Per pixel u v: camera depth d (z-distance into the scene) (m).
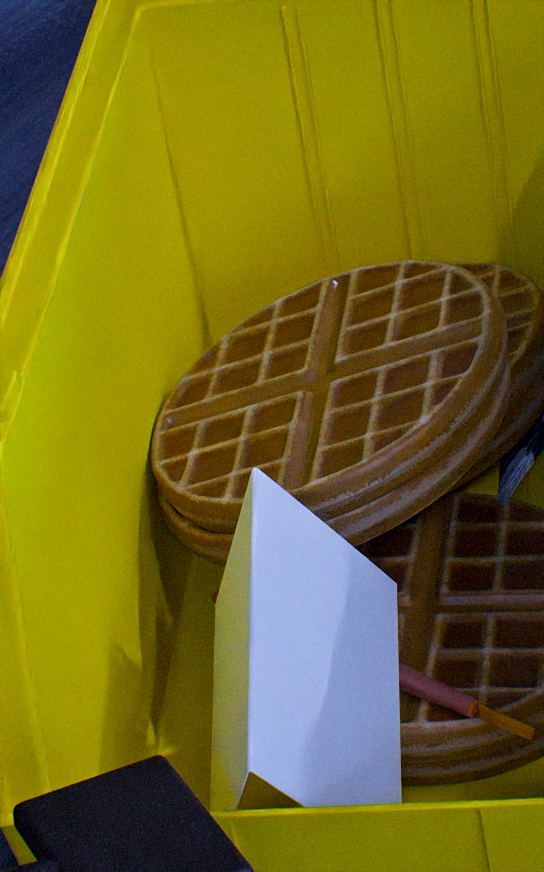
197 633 1.194
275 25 1.222
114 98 1.154
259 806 1.091
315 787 0.983
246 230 1.291
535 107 1.235
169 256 1.244
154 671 1.142
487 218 1.273
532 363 1.170
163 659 1.162
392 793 1.034
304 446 1.111
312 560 1.042
